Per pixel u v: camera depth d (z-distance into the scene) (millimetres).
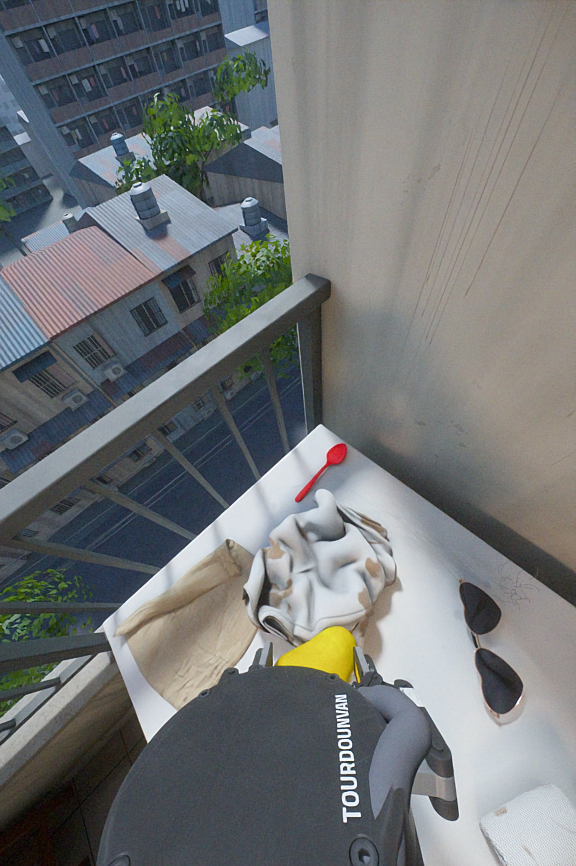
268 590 401
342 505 437
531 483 384
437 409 425
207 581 446
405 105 235
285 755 54
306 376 575
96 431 332
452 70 204
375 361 459
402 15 205
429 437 479
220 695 75
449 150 233
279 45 275
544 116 188
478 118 210
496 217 238
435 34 200
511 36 178
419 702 166
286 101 303
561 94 178
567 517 376
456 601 381
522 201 220
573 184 197
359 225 331
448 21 192
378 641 373
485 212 241
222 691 77
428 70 213
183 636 416
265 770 52
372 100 249
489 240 251
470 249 266
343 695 67
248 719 65
